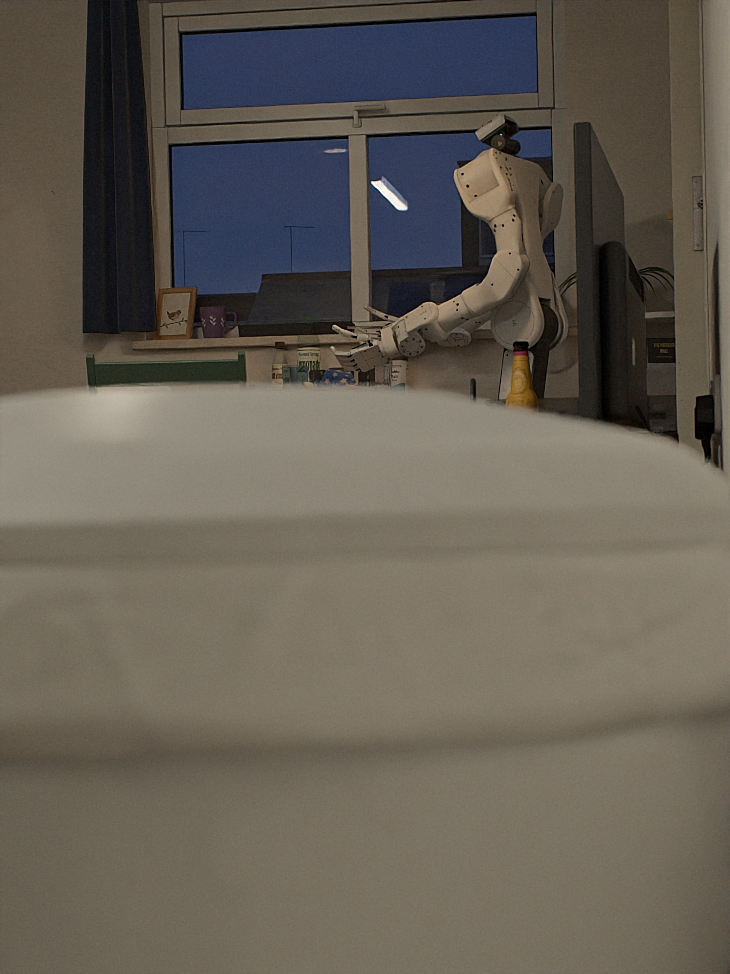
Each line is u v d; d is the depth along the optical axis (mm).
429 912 424
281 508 416
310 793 417
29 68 6938
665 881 461
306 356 6682
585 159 2864
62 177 6920
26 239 6938
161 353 6869
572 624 437
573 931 440
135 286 6804
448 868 425
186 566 412
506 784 431
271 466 426
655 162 6631
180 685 407
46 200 6928
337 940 418
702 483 488
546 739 433
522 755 434
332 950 417
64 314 6918
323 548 415
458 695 422
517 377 3486
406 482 428
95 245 6800
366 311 6897
